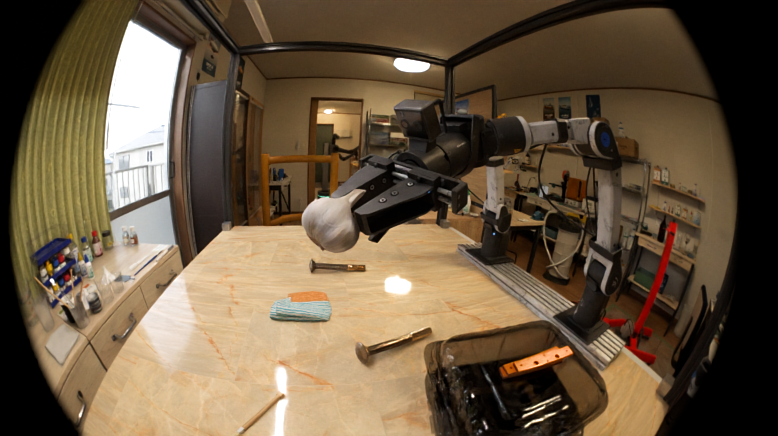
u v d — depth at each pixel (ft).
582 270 7.597
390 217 0.821
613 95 5.393
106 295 1.064
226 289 1.840
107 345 0.784
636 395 0.476
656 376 0.469
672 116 2.595
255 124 7.607
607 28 2.374
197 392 0.801
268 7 4.466
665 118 3.003
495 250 2.493
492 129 1.046
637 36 1.677
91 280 1.113
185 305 1.487
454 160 0.946
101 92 1.299
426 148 0.889
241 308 1.630
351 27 6.343
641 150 4.653
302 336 1.450
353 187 0.880
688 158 2.257
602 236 1.119
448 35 6.345
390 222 0.801
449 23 5.500
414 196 0.764
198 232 5.204
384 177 0.940
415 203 0.858
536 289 1.882
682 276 2.625
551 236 9.153
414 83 12.956
